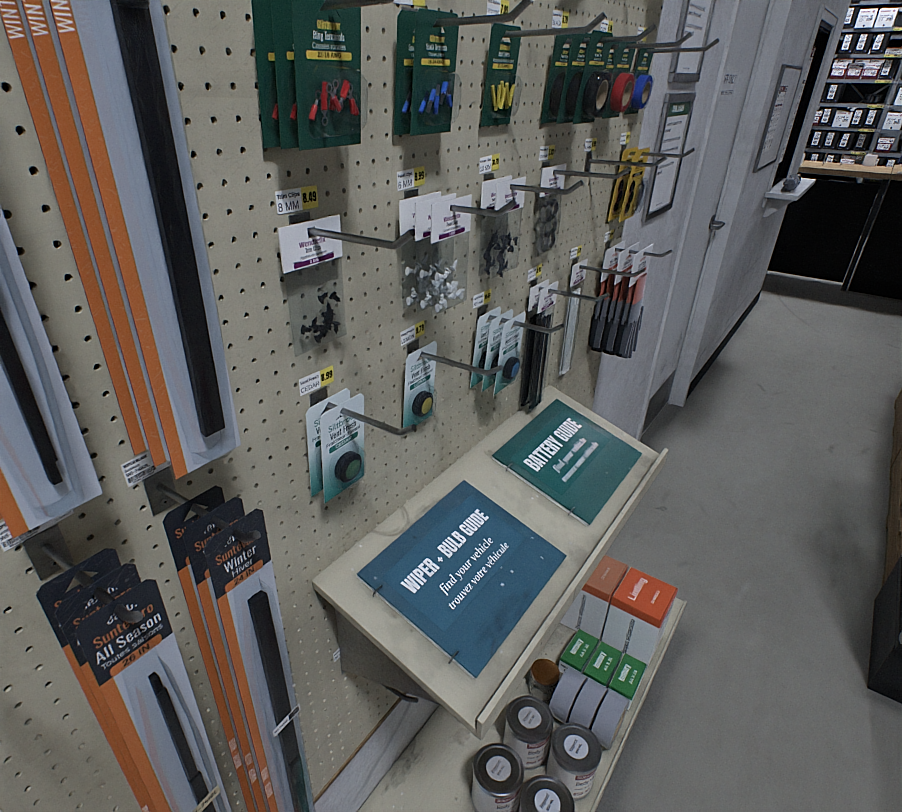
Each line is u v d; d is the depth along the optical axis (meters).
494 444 1.140
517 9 0.566
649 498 2.489
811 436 2.941
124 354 0.416
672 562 2.161
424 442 0.960
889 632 1.710
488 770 1.233
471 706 0.744
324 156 0.603
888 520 2.350
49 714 0.544
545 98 0.914
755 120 2.466
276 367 0.640
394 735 1.317
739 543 2.254
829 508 2.446
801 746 1.569
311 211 0.612
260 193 0.554
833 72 6.334
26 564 0.482
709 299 2.874
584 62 0.914
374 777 1.298
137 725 0.484
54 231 0.422
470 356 0.997
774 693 1.704
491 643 0.807
